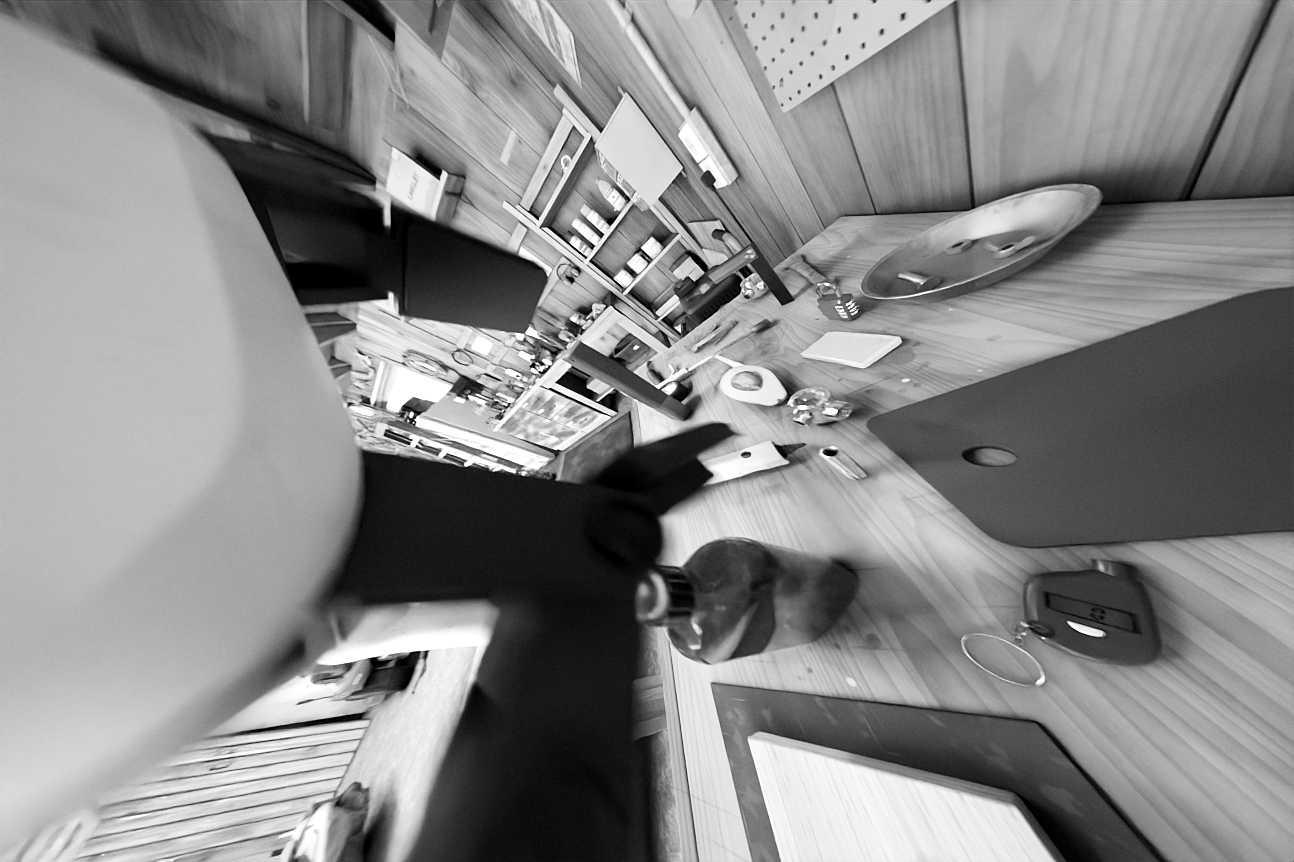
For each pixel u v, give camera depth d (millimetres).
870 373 297
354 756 2889
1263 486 125
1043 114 219
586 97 1091
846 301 329
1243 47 146
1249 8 138
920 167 325
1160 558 137
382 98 1409
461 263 68
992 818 123
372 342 2600
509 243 1908
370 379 3008
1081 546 154
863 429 271
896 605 192
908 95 277
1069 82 197
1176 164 191
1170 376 157
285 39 1159
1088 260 219
